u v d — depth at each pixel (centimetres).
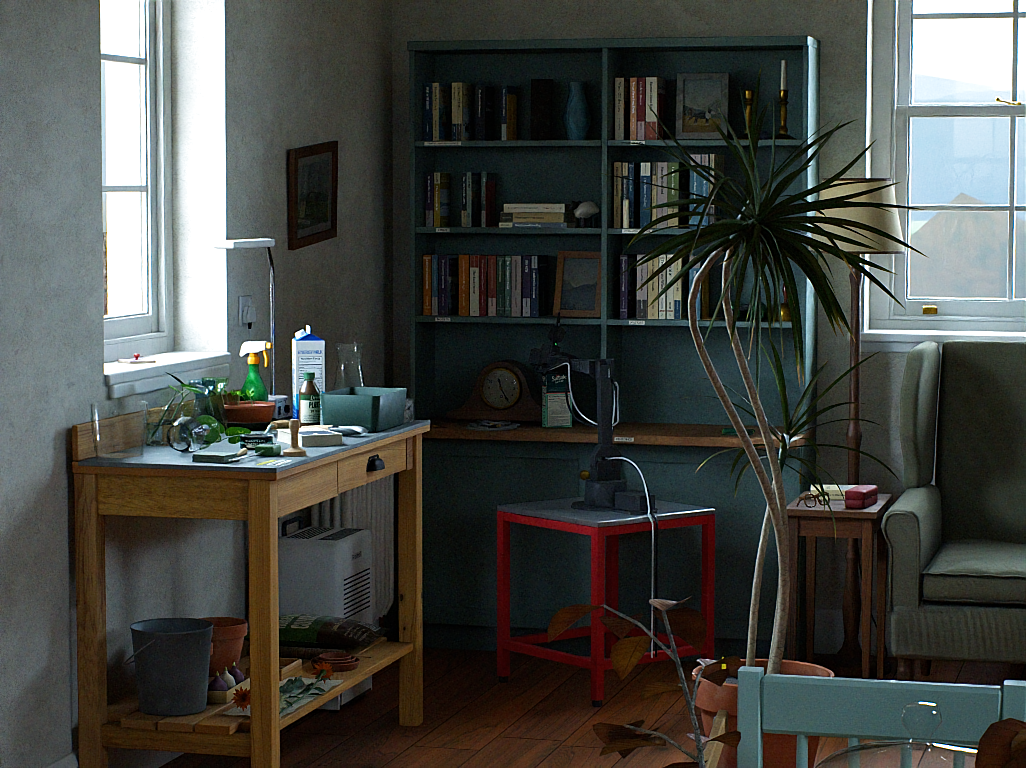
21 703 553.5
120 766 602.4
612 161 770.0
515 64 790.9
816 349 773.0
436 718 684.5
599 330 790.6
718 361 780.9
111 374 593.9
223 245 631.8
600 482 720.9
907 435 724.2
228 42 665.5
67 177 570.6
